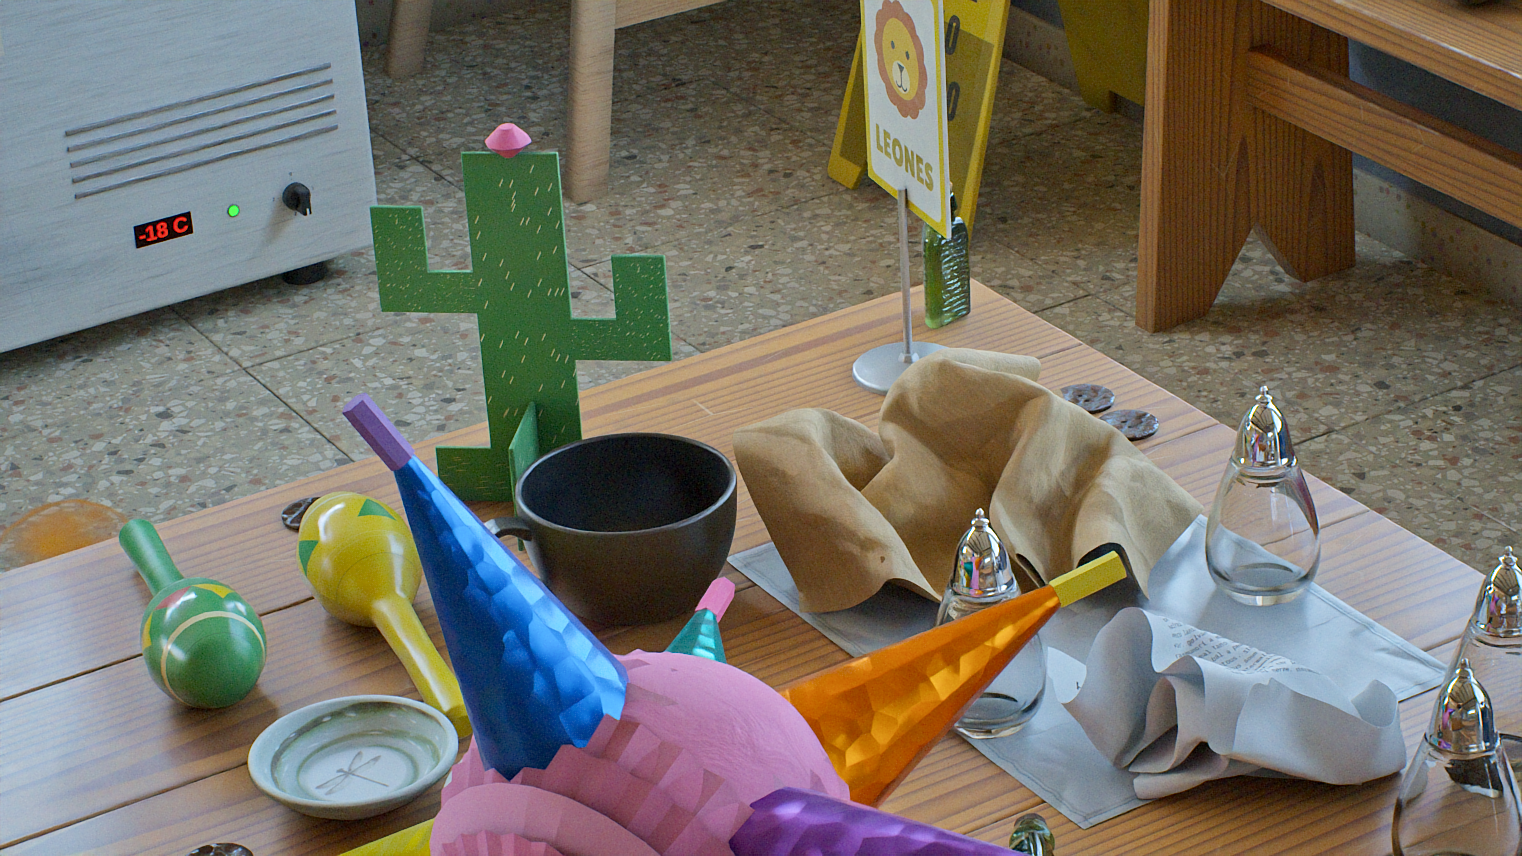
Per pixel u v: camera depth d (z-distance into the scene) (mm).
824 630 1794
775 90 4447
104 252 3809
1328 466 3499
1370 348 3722
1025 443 1826
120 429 3713
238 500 1953
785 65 4520
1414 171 3528
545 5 4758
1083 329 3799
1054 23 4394
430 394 3747
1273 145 3772
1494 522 3382
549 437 1913
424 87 4520
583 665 1422
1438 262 3875
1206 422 1973
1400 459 3505
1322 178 3826
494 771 1433
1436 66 3255
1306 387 3652
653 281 1862
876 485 1838
